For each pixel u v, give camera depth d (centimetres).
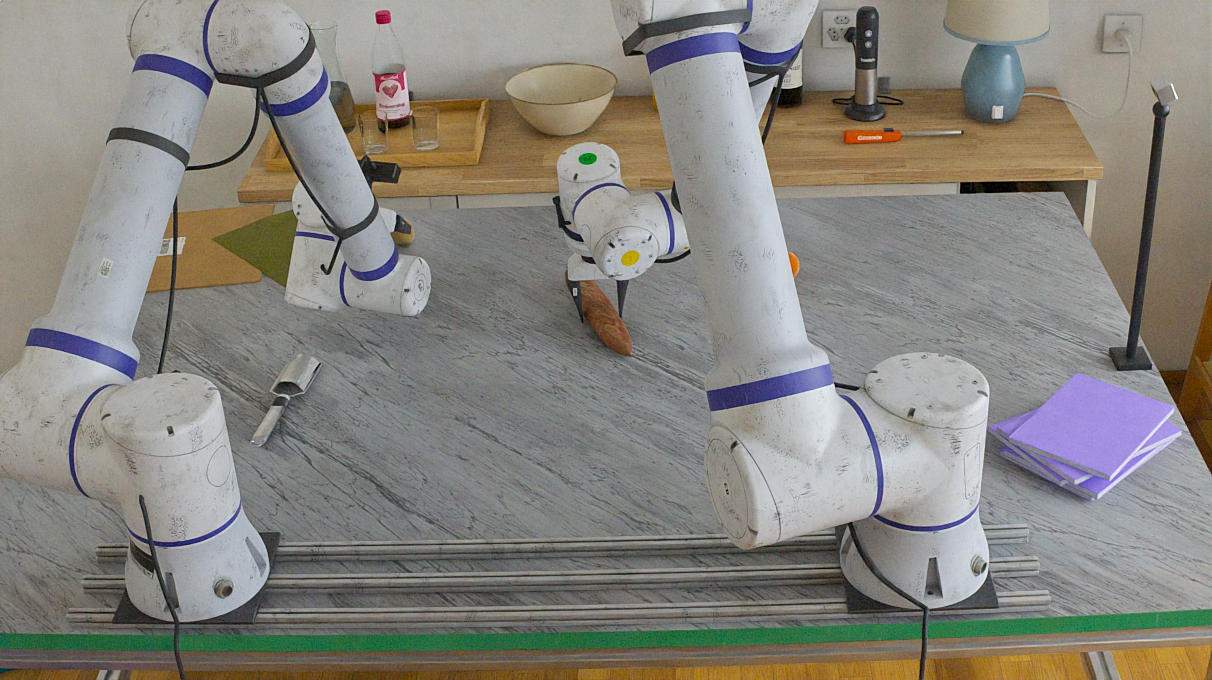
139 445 198.1
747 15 197.1
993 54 338.6
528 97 357.9
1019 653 210.3
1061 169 324.7
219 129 376.7
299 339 279.6
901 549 203.3
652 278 292.9
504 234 311.6
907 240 301.5
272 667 214.8
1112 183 375.3
